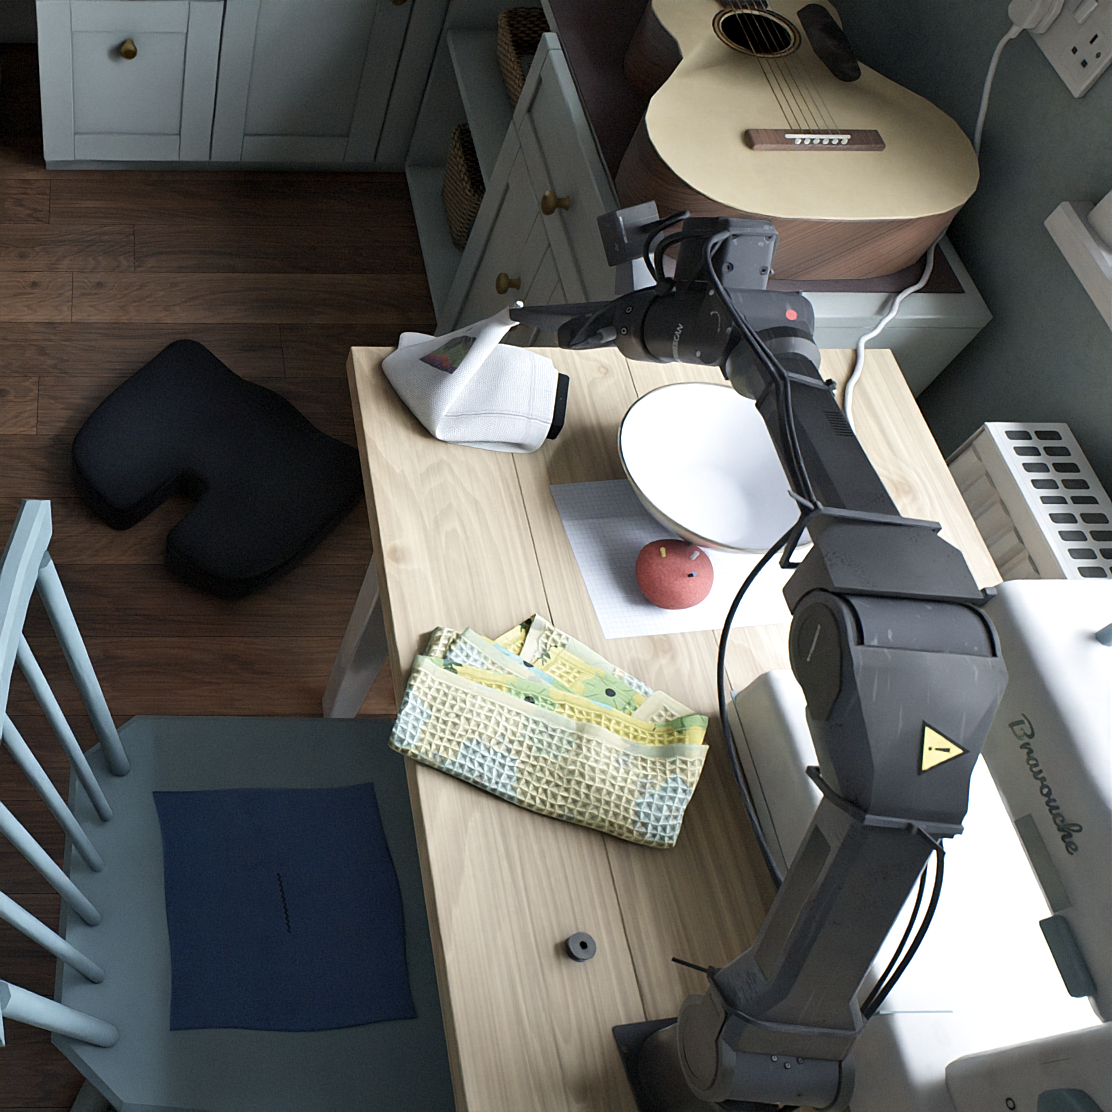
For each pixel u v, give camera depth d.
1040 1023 0.779
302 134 2.301
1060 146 1.221
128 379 2.022
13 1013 0.786
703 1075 0.721
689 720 0.936
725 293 0.750
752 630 1.036
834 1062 0.703
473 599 1.048
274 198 2.408
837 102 1.325
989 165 1.319
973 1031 0.776
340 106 2.246
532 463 1.133
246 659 1.826
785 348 0.762
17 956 1.575
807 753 0.882
